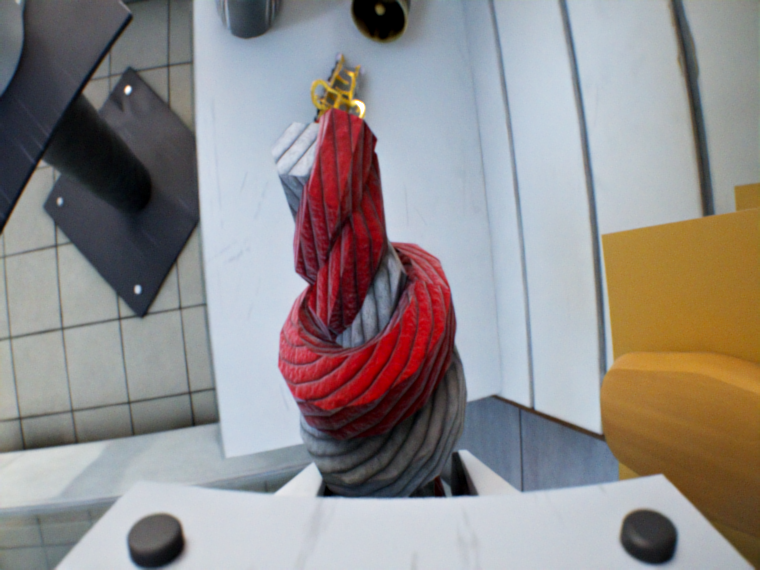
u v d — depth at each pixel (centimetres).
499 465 50.4
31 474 79.3
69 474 79.5
